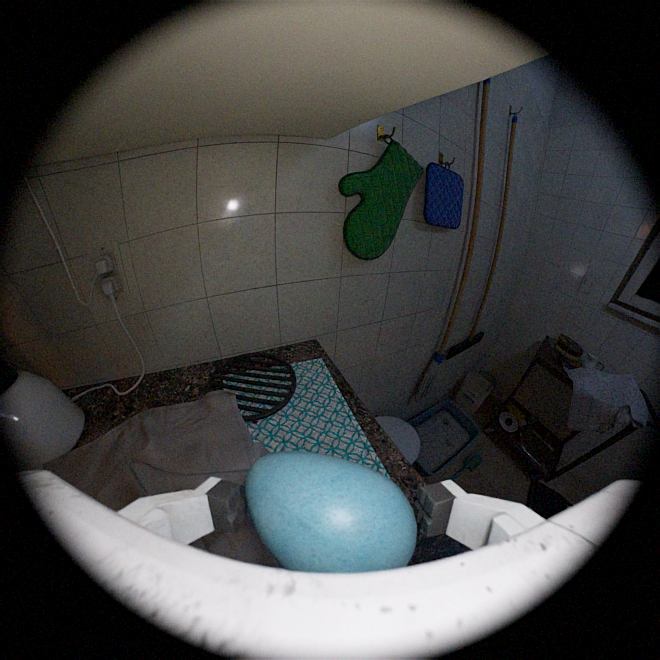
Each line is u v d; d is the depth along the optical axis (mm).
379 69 87
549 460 704
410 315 688
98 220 195
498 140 468
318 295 500
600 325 596
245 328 457
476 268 763
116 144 131
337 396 385
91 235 198
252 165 295
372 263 521
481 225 650
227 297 404
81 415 203
